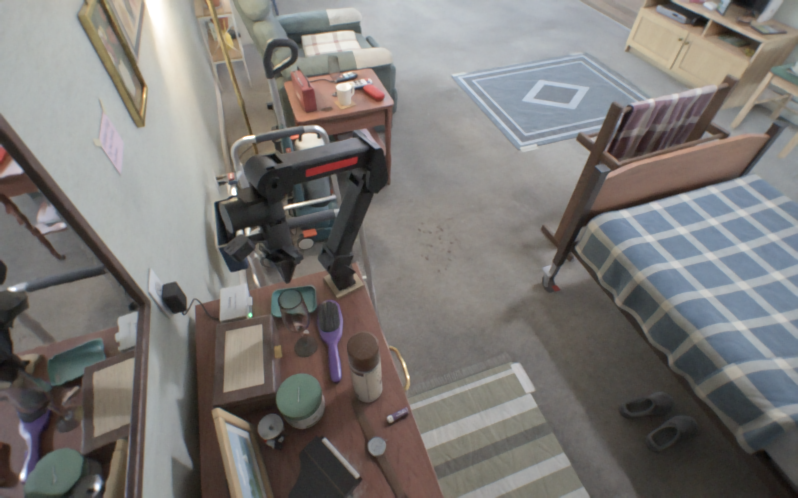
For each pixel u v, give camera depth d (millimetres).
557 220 2547
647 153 2048
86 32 923
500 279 2248
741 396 1278
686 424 1697
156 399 788
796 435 1188
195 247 1384
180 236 1241
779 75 2836
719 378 1327
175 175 1371
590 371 1902
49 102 682
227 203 768
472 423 1744
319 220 1370
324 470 783
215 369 913
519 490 1581
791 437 1195
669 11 3623
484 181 2789
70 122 736
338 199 2050
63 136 698
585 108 3391
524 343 1996
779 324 1404
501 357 1947
